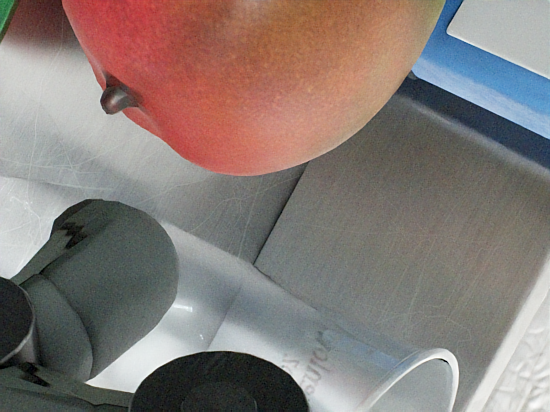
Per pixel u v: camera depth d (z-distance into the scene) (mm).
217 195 371
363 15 226
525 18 300
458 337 366
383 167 392
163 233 120
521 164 368
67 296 109
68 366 107
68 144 301
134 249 115
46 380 98
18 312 103
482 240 369
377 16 229
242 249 400
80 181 312
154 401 94
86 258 112
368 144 397
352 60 232
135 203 337
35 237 307
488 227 369
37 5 268
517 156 369
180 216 359
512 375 387
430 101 388
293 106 234
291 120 238
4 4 200
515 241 364
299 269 399
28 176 294
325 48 226
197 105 232
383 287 383
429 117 387
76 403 94
